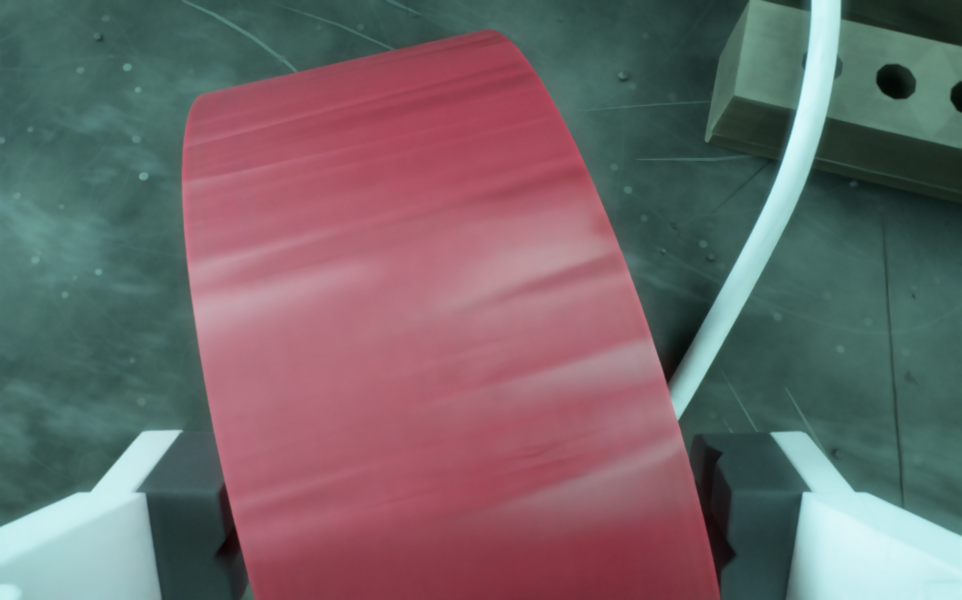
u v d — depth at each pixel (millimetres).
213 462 94
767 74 226
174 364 225
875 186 250
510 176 94
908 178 243
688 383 220
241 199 94
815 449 99
